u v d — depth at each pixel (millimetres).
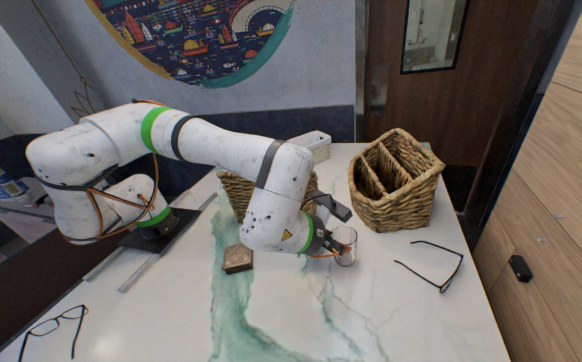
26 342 618
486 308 546
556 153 461
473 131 1572
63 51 2088
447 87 1472
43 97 2098
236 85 1784
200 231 946
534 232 511
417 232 769
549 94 491
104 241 1425
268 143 446
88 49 2040
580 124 410
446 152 1712
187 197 1192
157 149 525
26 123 2462
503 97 1410
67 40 2056
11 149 2643
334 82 1540
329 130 1745
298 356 522
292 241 446
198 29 1623
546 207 480
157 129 500
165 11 1623
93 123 474
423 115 1613
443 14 3275
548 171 480
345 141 1756
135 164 2754
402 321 550
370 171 857
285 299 642
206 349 564
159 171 2768
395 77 1532
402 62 1468
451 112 1547
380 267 680
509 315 584
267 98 1766
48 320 651
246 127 1975
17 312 1089
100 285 786
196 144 485
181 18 1616
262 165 428
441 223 786
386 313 571
